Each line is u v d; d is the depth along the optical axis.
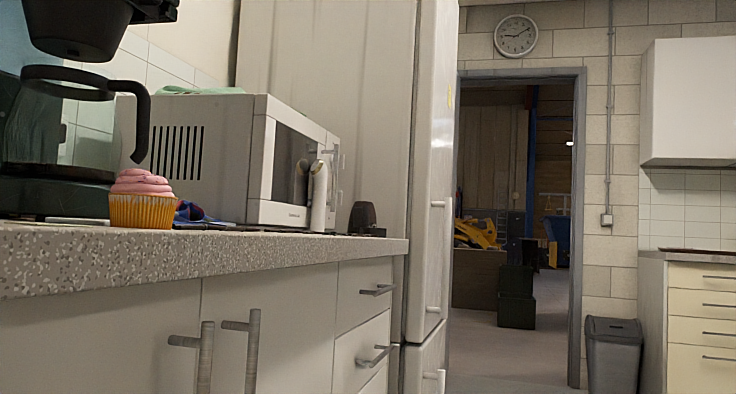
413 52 1.529
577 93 3.571
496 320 6.181
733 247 3.255
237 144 1.030
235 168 1.027
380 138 1.530
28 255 0.293
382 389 1.354
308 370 0.833
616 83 3.515
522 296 6.225
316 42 1.608
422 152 1.495
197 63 1.522
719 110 3.048
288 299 0.746
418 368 1.447
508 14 3.738
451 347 4.497
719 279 2.752
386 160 1.520
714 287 2.754
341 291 0.987
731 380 2.699
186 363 0.511
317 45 1.606
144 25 1.298
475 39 3.783
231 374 0.596
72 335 0.374
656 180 3.397
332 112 1.575
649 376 3.028
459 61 3.799
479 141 21.079
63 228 0.317
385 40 1.552
